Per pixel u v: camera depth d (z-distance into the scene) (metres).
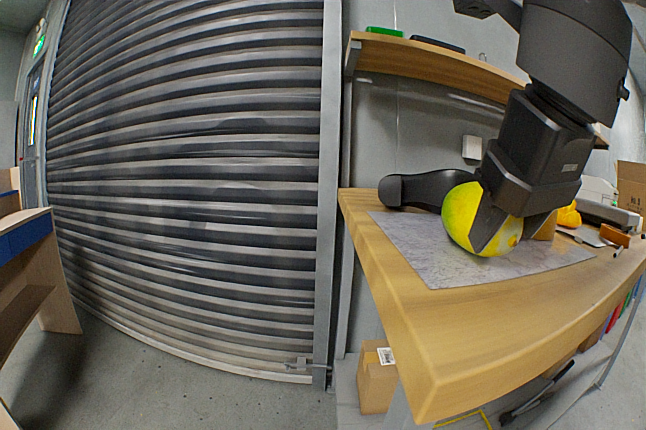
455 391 0.074
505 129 0.116
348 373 0.773
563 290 0.107
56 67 0.686
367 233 0.283
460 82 0.638
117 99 0.739
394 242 0.246
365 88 0.769
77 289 0.939
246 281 0.845
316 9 0.684
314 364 0.867
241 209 0.800
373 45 0.522
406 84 0.759
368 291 0.892
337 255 0.870
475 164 0.795
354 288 0.891
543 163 0.087
